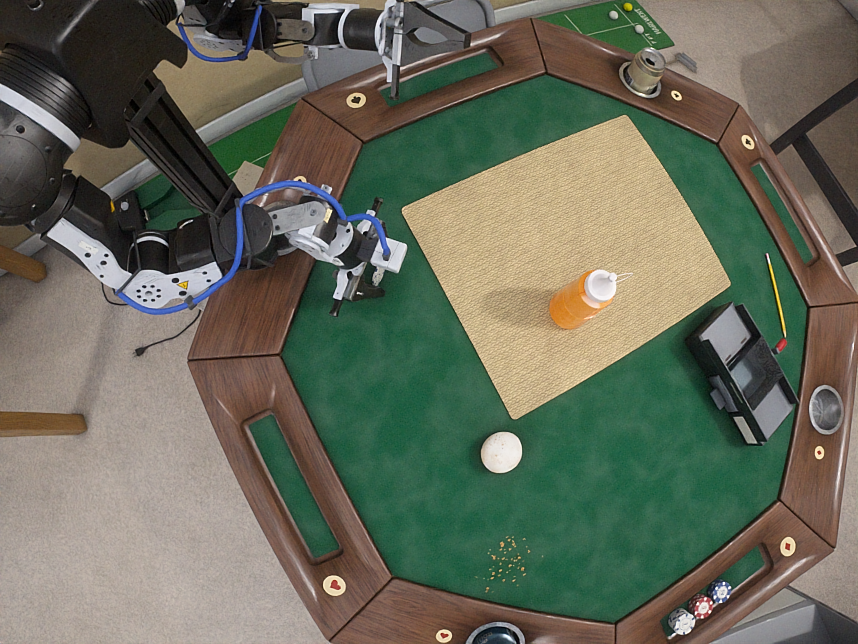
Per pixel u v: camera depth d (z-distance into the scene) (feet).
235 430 2.332
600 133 2.704
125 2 1.145
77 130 1.263
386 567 2.215
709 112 2.746
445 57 2.772
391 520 2.288
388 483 2.324
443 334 2.469
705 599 2.133
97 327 4.956
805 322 2.499
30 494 4.540
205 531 4.545
